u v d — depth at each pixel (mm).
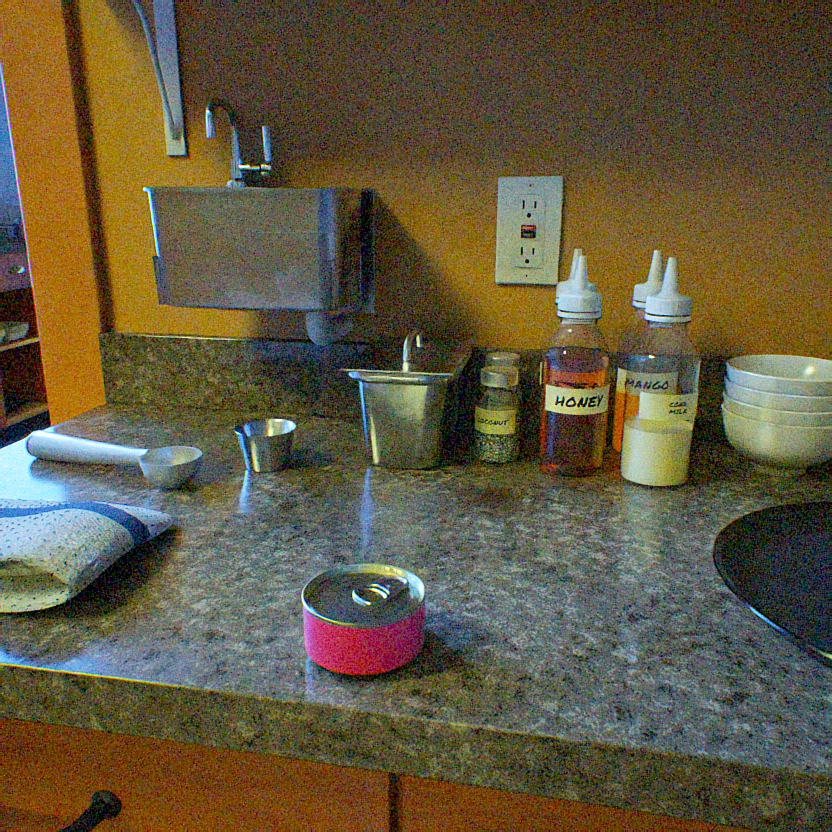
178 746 496
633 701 426
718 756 386
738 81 787
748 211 817
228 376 966
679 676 448
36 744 519
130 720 452
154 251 962
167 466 700
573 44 808
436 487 727
